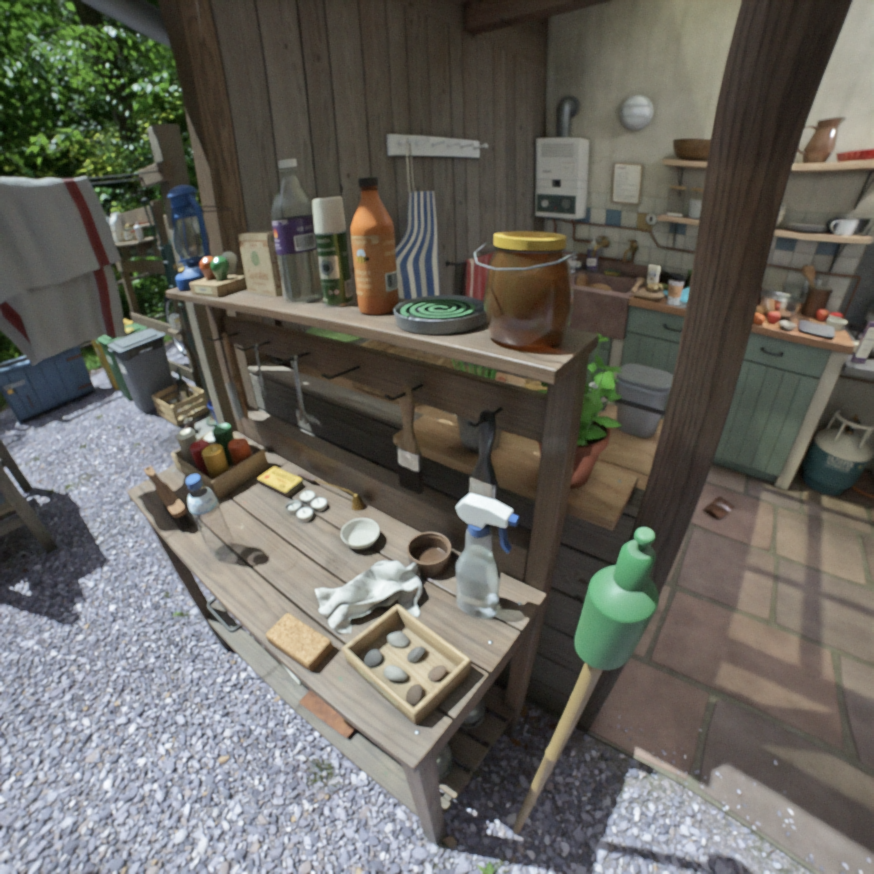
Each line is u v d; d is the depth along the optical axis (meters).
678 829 0.967
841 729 1.130
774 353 1.873
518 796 1.073
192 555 0.919
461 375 0.745
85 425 3.199
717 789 1.031
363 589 0.811
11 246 0.801
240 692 1.388
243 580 0.861
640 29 2.016
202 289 0.932
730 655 1.383
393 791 0.940
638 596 0.370
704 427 0.639
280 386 1.389
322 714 1.112
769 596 1.578
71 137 4.222
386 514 1.039
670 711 1.243
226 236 1.257
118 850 0.976
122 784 1.092
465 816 1.037
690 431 0.657
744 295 0.521
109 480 2.533
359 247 0.635
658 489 0.738
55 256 0.858
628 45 2.082
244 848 0.972
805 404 1.896
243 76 1.100
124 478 2.532
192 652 1.523
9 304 0.860
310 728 1.277
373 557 0.918
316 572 0.883
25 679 1.365
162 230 2.848
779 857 0.917
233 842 0.982
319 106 1.338
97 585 1.786
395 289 0.684
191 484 0.812
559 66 2.348
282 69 1.185
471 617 0.778
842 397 2.192
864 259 1.878
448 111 1.851
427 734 0.588
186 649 1.533
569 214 2.634
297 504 1.062
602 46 2.158
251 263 0.865
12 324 0.876
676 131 2.154
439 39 1.647
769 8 0.383
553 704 1.263
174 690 1.367
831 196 1.858
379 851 0.973
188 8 0.938
